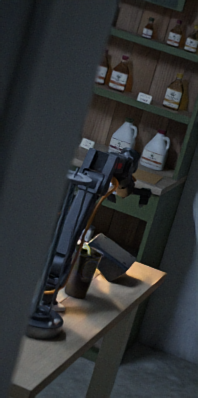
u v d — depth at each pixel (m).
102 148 4.985
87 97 0.704
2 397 0.755
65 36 0.621
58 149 0.683
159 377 4.829
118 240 5.123
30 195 0.661
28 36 0.591
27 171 0.640
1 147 0.607
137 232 5.086
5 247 0.649
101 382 3.451
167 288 5.098
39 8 0.587
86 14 0.644
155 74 4.934
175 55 4.889
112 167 2.903
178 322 5.107
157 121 4.967
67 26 0.619
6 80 0.590
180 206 5.013
